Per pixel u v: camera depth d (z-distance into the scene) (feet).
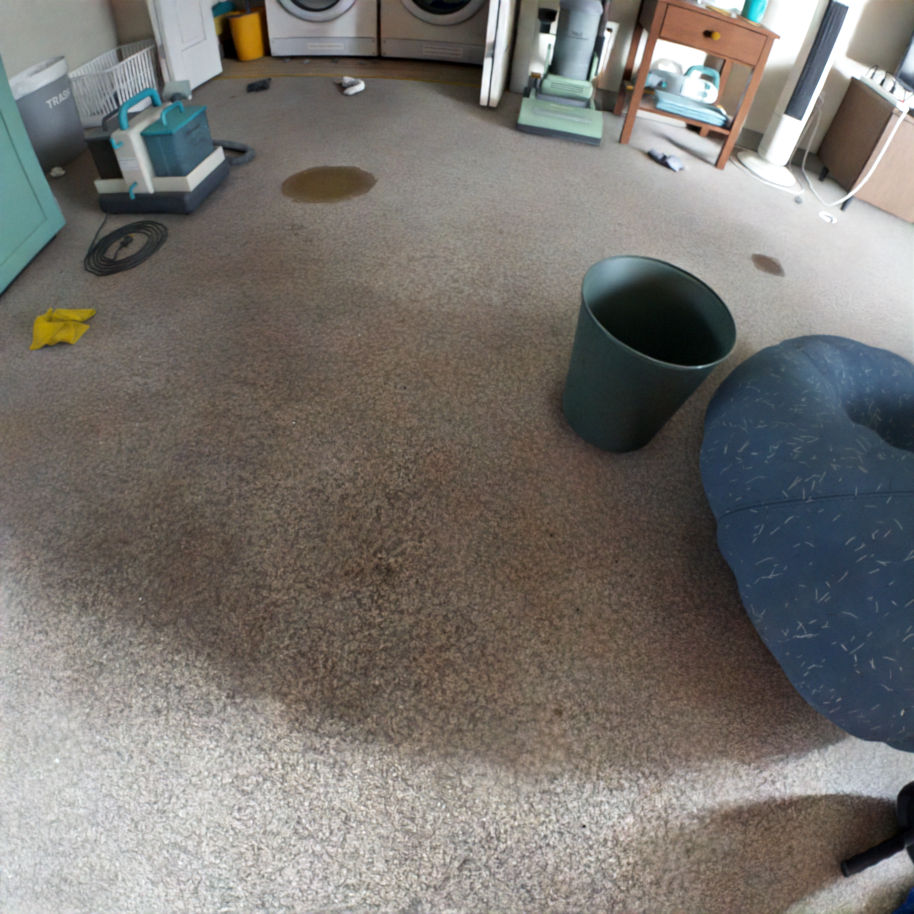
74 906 1.266
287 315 3.304
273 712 1.972
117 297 3.326
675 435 3.008
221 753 1.839
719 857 1.716
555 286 3.697
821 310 4.003
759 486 1.951
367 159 4.669
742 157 5.746
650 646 2.281
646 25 4.528
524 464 2.799
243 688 2.012
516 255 3.877
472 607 2.334
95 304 3.274
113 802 1.618
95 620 2.067
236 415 2.816
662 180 5.017
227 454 2.667
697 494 2.784
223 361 3.036
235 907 1.468
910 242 5.444
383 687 2.090
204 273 3.516
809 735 2.034
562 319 3.493
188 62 5.575
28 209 3.146
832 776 1.906
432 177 4.517
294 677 2.070
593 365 2.412
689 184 5.063
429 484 2.680
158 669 1.996
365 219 4.019
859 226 5.314
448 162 4.729
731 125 4.982
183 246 3.705
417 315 3.388
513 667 2.189
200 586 2.245
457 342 3.274
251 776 1.805
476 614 2.316
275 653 2.119
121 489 2.475
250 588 2.273
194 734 1.864
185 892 1.461
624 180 4.885
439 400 2.996
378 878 1.631
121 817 1.589
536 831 1.790
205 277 3.489
